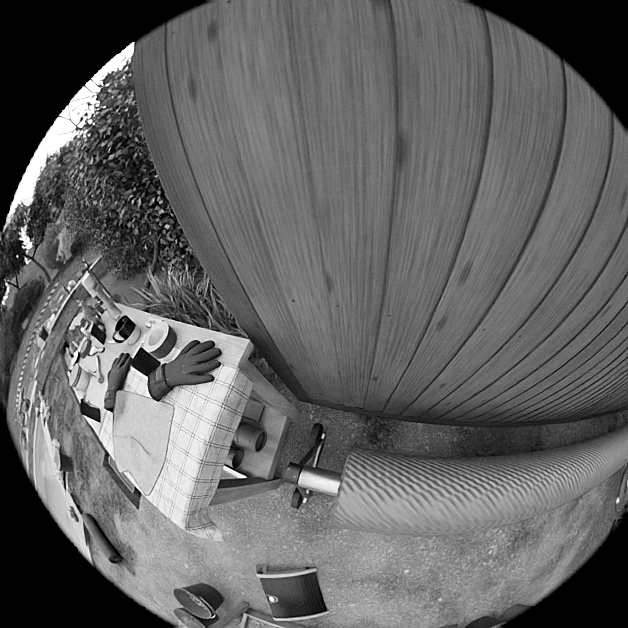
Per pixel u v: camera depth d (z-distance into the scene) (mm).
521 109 78
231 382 490
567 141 69
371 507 438
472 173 175
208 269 428
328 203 259
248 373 625
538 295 269
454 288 319
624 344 207
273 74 116
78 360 521
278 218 295
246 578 505
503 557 410
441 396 729
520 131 102
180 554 507
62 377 1301
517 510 324
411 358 546
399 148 177
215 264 409
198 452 370
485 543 552
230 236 339
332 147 194
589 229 131
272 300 476
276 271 390
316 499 914
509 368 474
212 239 350
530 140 104
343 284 381
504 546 475
